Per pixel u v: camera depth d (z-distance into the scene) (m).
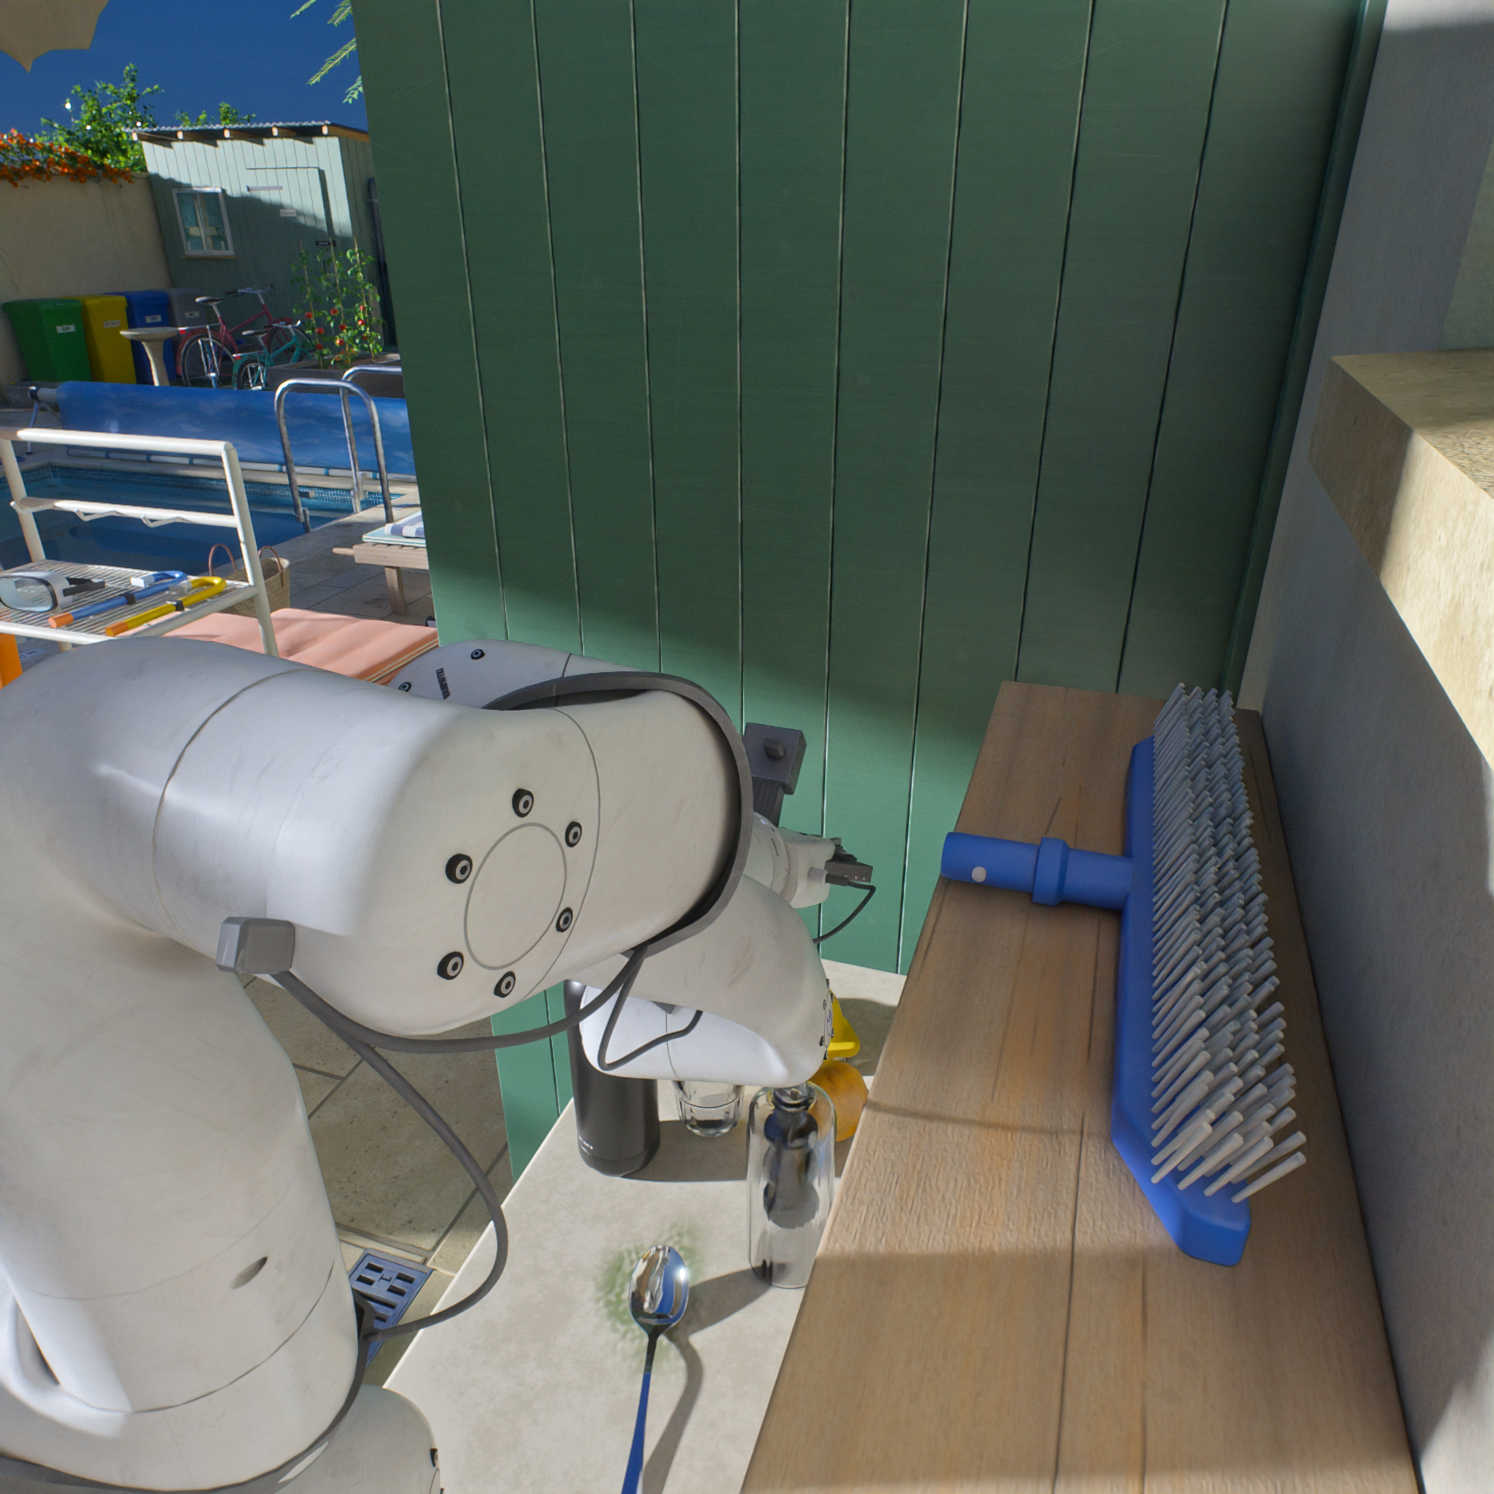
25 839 0.283
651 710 0.331
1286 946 0.576
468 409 1.191
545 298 1.109
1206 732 0.703
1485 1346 0.308
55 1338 0.296
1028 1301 0.390
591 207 1.055
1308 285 0.840
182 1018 0.299
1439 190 0.543
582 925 0.301
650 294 1.072
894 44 0.915
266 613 2.642
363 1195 1.973
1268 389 0.932
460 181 1.086
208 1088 0.294
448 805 0.249
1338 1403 0.356
